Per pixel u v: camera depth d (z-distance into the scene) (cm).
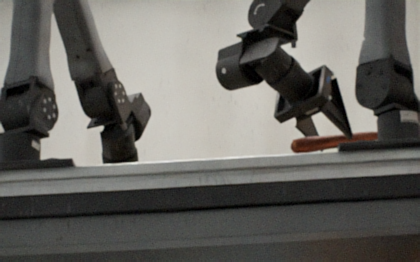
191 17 258.6
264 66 160.4
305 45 254.1
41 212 129.2
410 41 253.5
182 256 149.9
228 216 128.7
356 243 147.4
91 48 162.2
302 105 163.8
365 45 144.5
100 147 248.1
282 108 169.0
